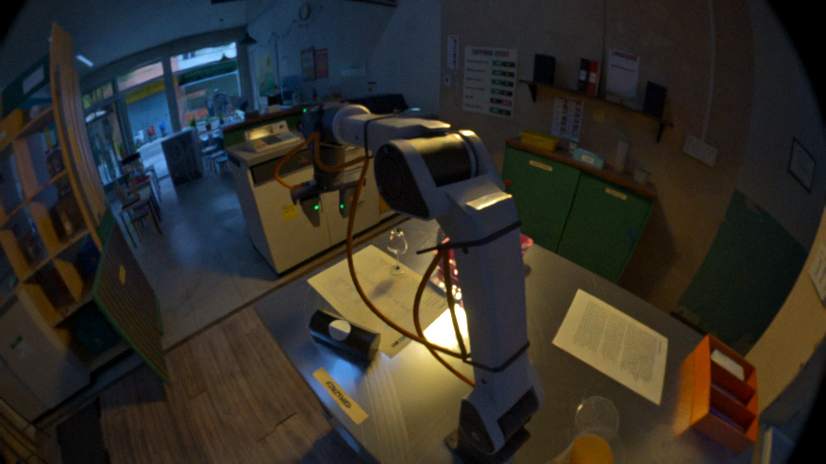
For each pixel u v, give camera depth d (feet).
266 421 3.510
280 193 5.246
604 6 2.988
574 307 1.825
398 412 1.292
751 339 2.318
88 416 2.343
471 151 0.765
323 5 8.367
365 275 2.188
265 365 4.380
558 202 5.192
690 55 2.133
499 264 0.664
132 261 4.254
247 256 7.029
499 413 0.785
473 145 0.771
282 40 11.506
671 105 3.050
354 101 6.875
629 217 4.138
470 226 0.640
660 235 4.298
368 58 8.308
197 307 5.398
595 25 3.403
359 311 1.882
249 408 3.651
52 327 2.144
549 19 4.041
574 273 2.143
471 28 5.447
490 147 6.845
